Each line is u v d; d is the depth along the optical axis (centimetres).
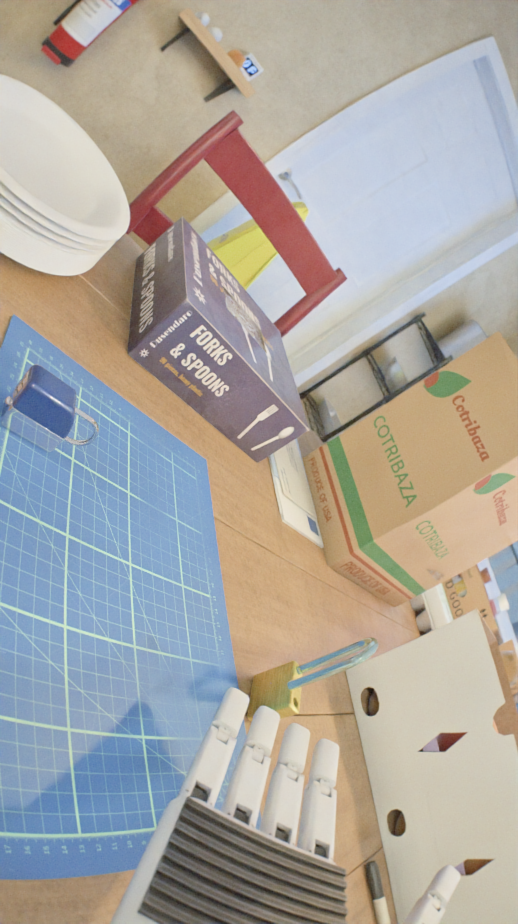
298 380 237.6
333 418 254.2
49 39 83.7
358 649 28.9
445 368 58.4
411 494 54.6
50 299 30.6
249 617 36.4
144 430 34.7
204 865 10.6
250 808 15.3
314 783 18.5
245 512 44.5
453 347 209.4
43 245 26.4
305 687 38.8
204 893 9.3
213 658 29.4
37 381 20.7
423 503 53.1
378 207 182.4
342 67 121.6
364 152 161.2
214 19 102.1
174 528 32.6
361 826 34.4
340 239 193.3
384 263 207.1
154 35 102.6
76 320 32.8
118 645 22.8
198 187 152.4
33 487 22.3
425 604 91.6
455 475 51.8
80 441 25.4
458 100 141.3
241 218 177.9
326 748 21.1
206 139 50.1
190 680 26.3
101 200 35.3
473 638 40.7
